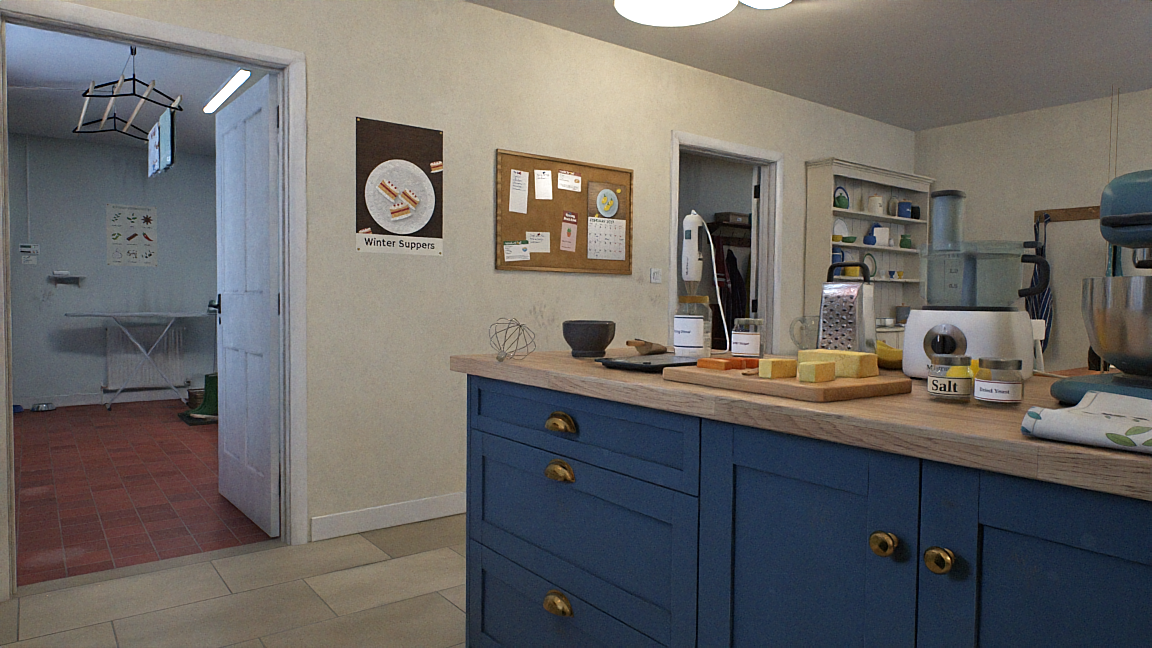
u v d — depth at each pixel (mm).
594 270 3977
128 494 3812
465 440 3551
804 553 1070
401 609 2446
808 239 5137
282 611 2420
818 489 1049
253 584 2642
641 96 4164
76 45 4146
